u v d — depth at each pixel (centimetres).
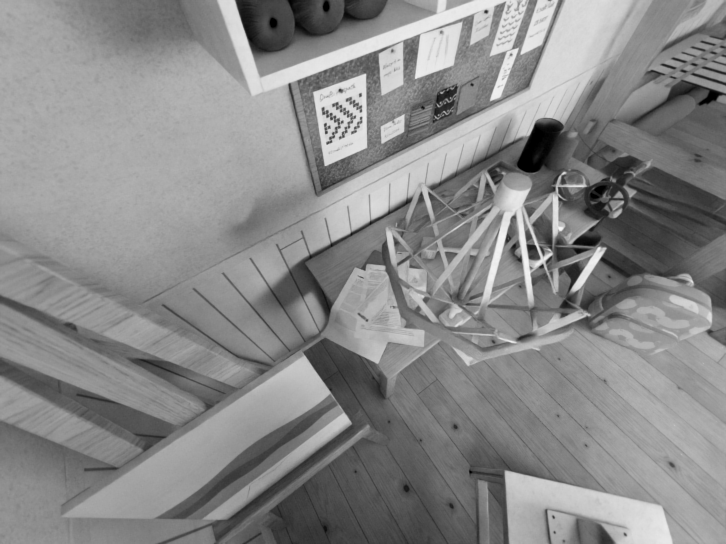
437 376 158.3
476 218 74.3
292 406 61.7
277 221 92.4
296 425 68.2
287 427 66.2
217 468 59.5
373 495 132.1
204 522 93.4
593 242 174.9
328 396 68.7
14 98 44.9
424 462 137.6
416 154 108.8
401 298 60.0
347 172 93.4
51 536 53.5
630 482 128.5
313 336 167.6
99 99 50.3
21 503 52.1
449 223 116.9
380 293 101.0
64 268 27.3
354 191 103.3
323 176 88.9
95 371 33.7
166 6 47.3
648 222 204.8
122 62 48.8
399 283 61.1
